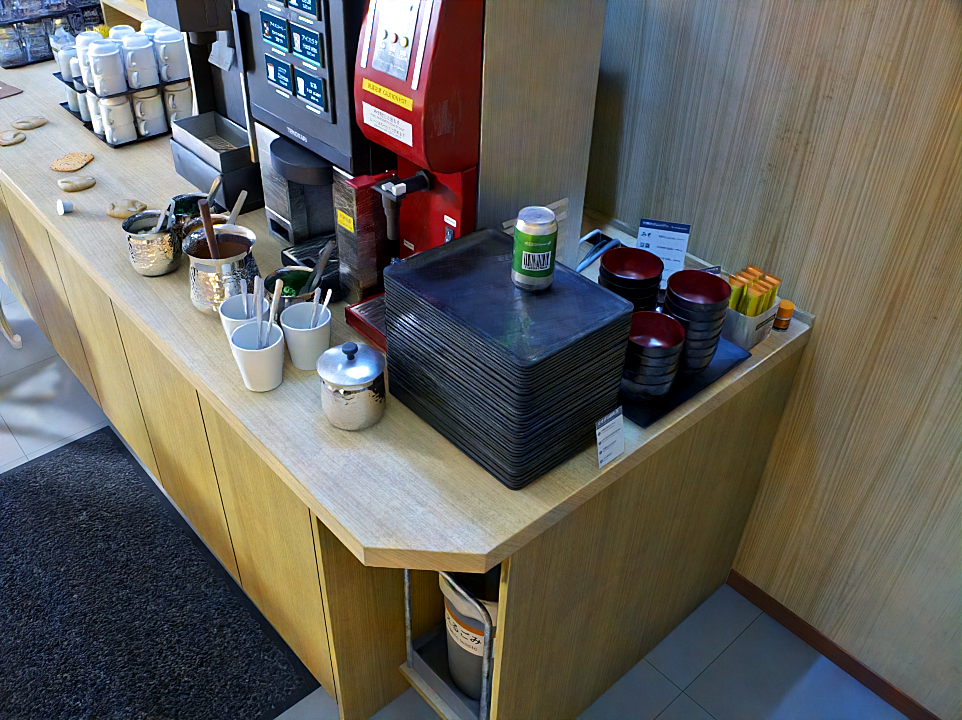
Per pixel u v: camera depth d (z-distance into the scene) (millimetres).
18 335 2876
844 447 1751
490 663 1633
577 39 1393
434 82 1228
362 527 1219
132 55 2190
